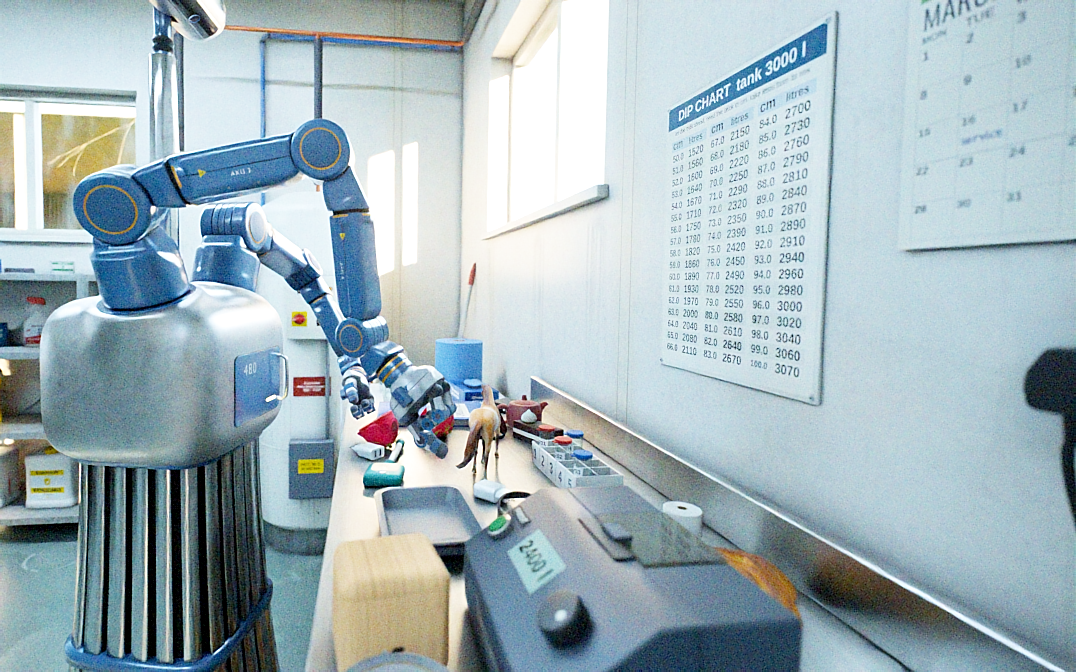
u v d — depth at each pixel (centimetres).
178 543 94.6
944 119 51.1
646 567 47.7
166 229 102.5
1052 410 38.2
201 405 88.1
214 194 84.4
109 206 80.9
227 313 94.5
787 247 70.3
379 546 53.8
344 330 88.9
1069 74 42.0
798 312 68.5
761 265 74.9
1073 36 41.8
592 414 123.1
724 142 82.8
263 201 294.3
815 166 66.0
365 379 135.9
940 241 51.4
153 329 85.8
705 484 82.2
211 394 89.2
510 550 54.6
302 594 217.1
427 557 51.7
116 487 93.2
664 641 36.7
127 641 94.6
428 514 84.2
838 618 59.2
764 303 74.3
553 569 48.3
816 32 65.9
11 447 274.9
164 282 87.6
